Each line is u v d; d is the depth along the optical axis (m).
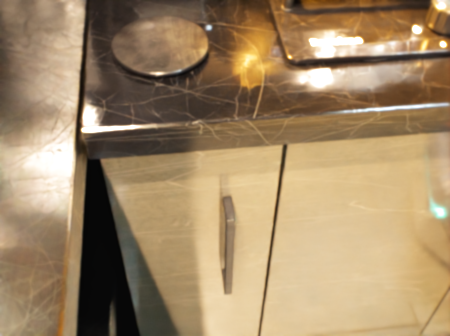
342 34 0.577
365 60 0.561
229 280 0.714
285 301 0.849
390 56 0.559
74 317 0.417
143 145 0.510
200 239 0.697
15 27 0.606
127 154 0.516
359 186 0.655
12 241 0.421
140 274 0.741
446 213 0.722
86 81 0.532
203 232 0.686
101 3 0.622
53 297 0.390
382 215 0.707
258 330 0.915
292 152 0.596
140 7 0.618
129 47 0.552
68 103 0.525
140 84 0.530
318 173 0.628
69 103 0.525
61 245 0.419
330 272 0.799
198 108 0.509
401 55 0.560
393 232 0.740
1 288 0.394
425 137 0.604
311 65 0.554
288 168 0.615
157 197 0.624
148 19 0.587
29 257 0.412
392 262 0.800
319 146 0.594
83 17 0.621
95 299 0.756
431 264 0.819
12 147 0.486
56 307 0.385
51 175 0.465
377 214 0.704
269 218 0.681
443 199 0.697
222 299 0.820
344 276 0.813
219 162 0.593
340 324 0.935
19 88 0.538
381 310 0.914
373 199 0.678
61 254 0.414
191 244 0.703
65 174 0.466
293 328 0.924
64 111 0.518
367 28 0.585
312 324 0.922
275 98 0.520
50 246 0.418
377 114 0.518
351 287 0.842
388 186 0.662
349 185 0.652
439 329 1.003
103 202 0.868
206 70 0.546
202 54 0.549
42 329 0.374
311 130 0.523
